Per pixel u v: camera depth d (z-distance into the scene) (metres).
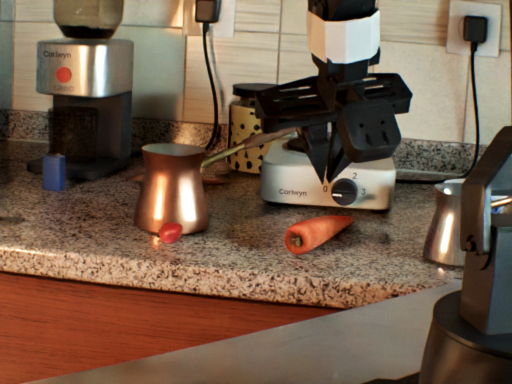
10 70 1.527
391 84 0.900
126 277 0.915
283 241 1.007
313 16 0.816
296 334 0.692
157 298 0.947
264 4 1.440
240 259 0.932
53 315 0.970
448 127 1.431
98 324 0.963
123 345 0.963
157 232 1.005
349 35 0.803
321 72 0.865
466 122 1.425
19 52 1.519
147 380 0.595
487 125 1.421
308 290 0.888
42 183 1.223
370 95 0.883
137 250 0.943
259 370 0.622
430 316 0.743
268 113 0.853
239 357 0.643
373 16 0.808
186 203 1.007
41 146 1.491
